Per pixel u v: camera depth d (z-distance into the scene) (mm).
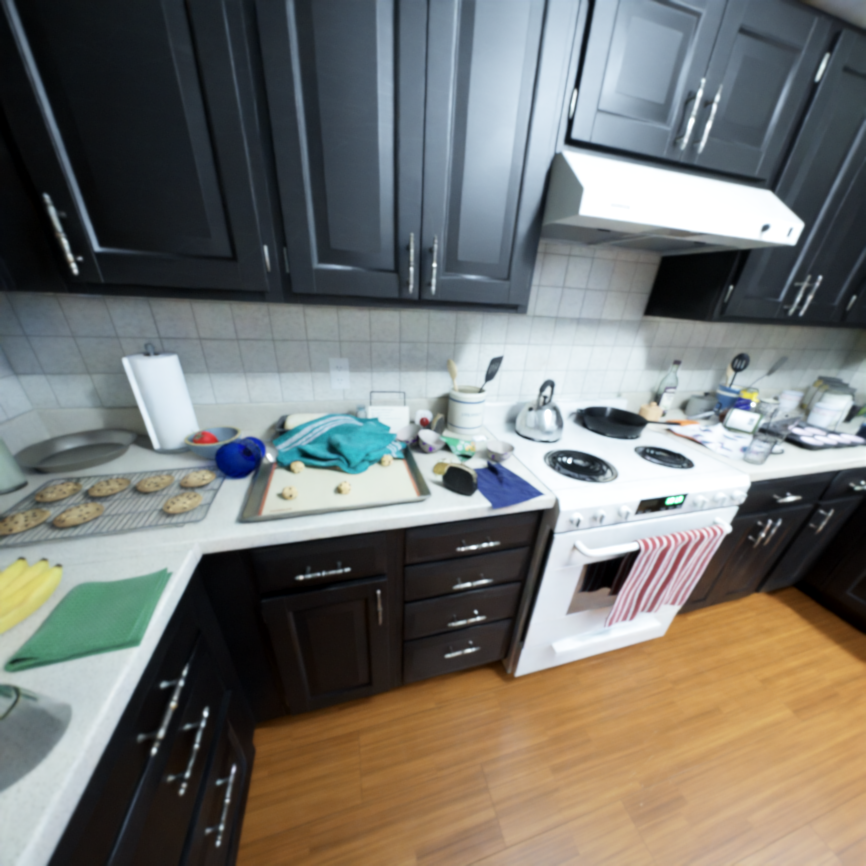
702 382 1735
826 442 1341
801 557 1592
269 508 796
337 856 901
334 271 801
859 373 1918
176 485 870
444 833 950
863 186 1097
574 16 723
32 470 896
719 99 863
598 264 1298
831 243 1158
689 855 938
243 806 868
